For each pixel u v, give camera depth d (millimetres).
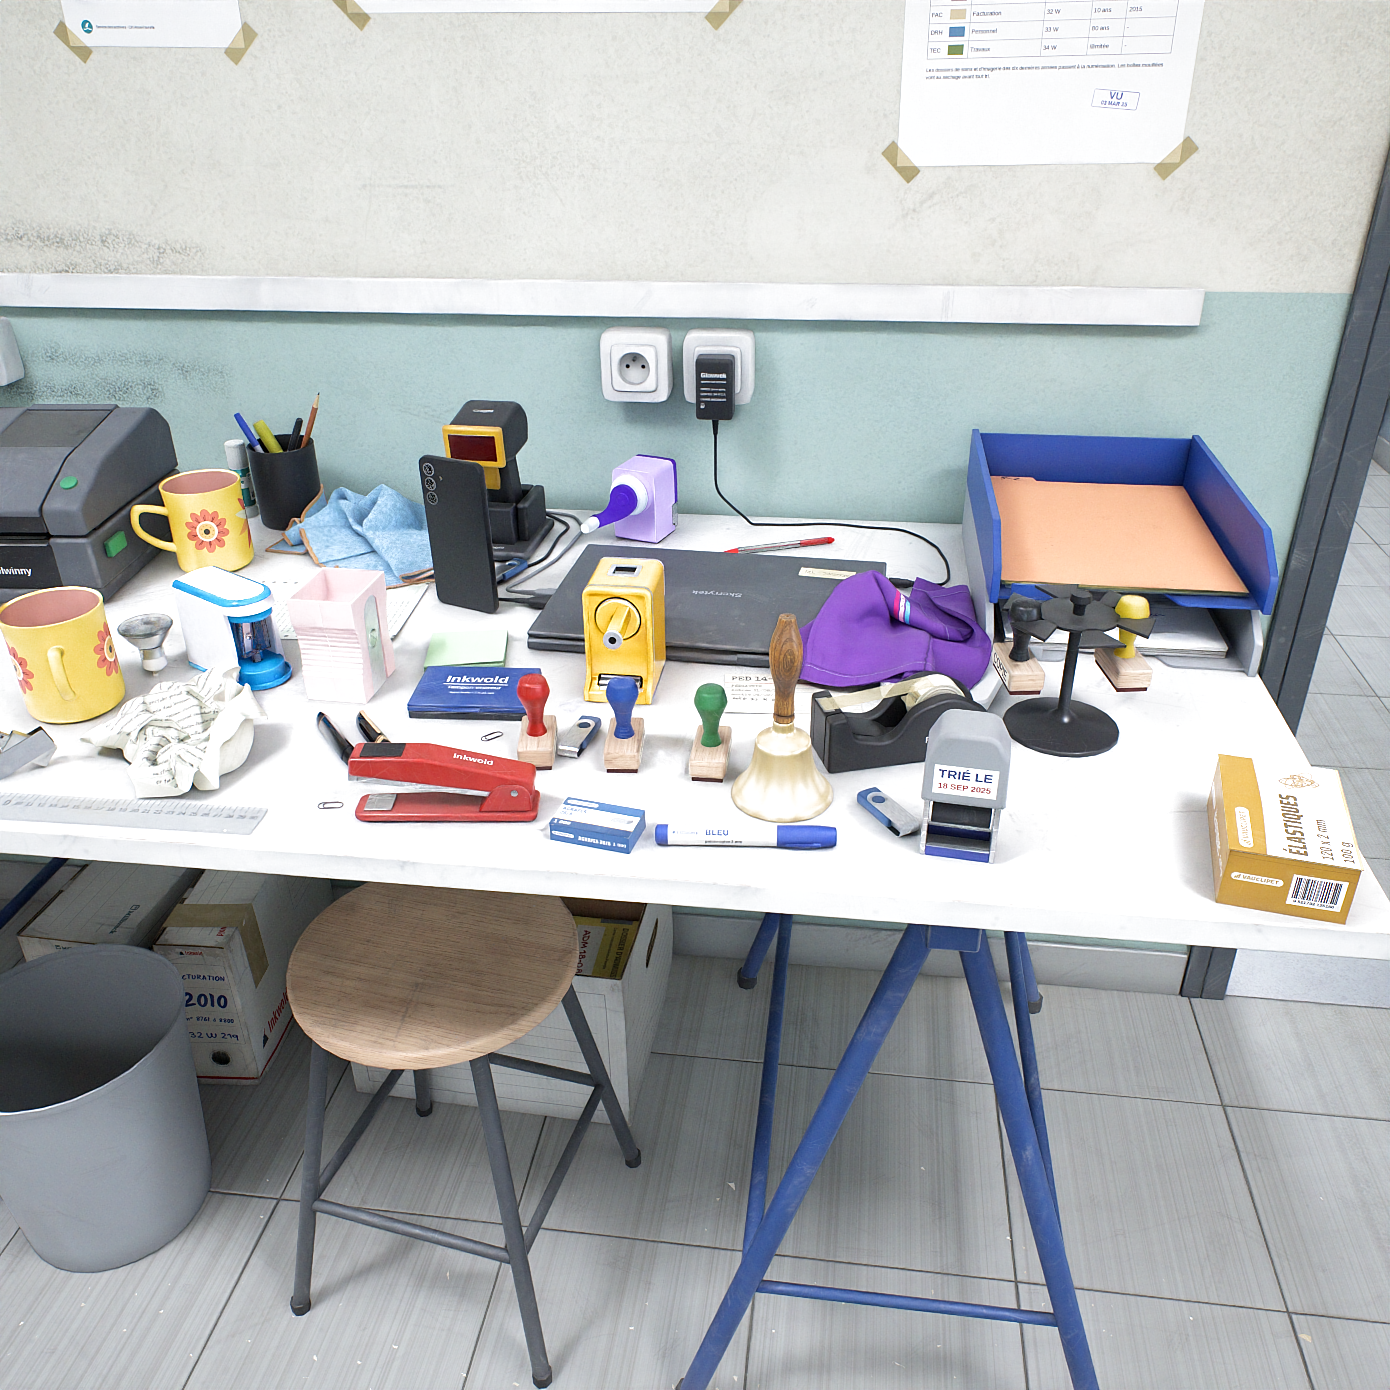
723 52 1293
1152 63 1244
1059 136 1288
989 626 1162
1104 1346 1341
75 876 1695
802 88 1299
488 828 945
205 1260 1448
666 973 1817
